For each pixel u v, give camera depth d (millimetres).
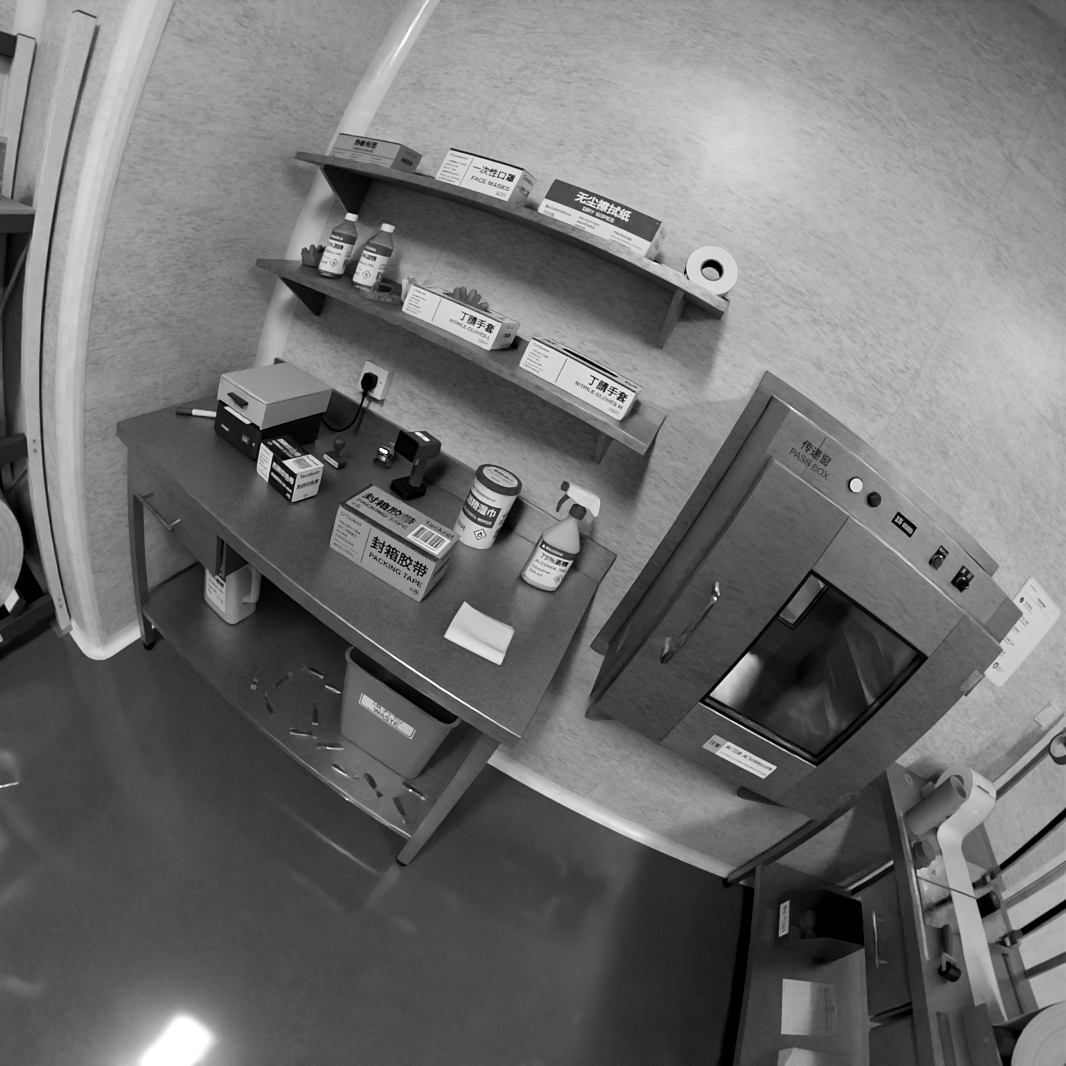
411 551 898
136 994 527
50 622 1118
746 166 813
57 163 475
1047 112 431
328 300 1254
